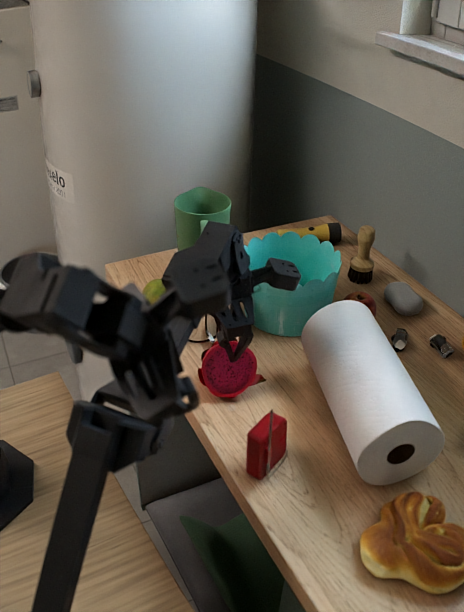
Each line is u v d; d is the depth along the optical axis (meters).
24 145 2.384
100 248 1.491
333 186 1.496
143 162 1.344
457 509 0.792
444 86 1.069
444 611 0.663
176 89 1.265
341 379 0.863
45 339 2.476
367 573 0.713
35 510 0.955
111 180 1.372
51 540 0.632
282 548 0.744
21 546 0.895
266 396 0.979
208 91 1.306
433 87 1.096
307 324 0.989
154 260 1.321
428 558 0.684
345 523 0.777
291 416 0.942
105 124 1.296
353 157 1.390
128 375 0.726
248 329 0.852
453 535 0.701
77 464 0.637
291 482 0.834
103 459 0.628
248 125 1.485
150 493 1.769
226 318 0.860
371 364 0.851
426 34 1.161
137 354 0.557
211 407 0.955
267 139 1.742
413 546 0.695
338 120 1.405
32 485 0.988
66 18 1.186
